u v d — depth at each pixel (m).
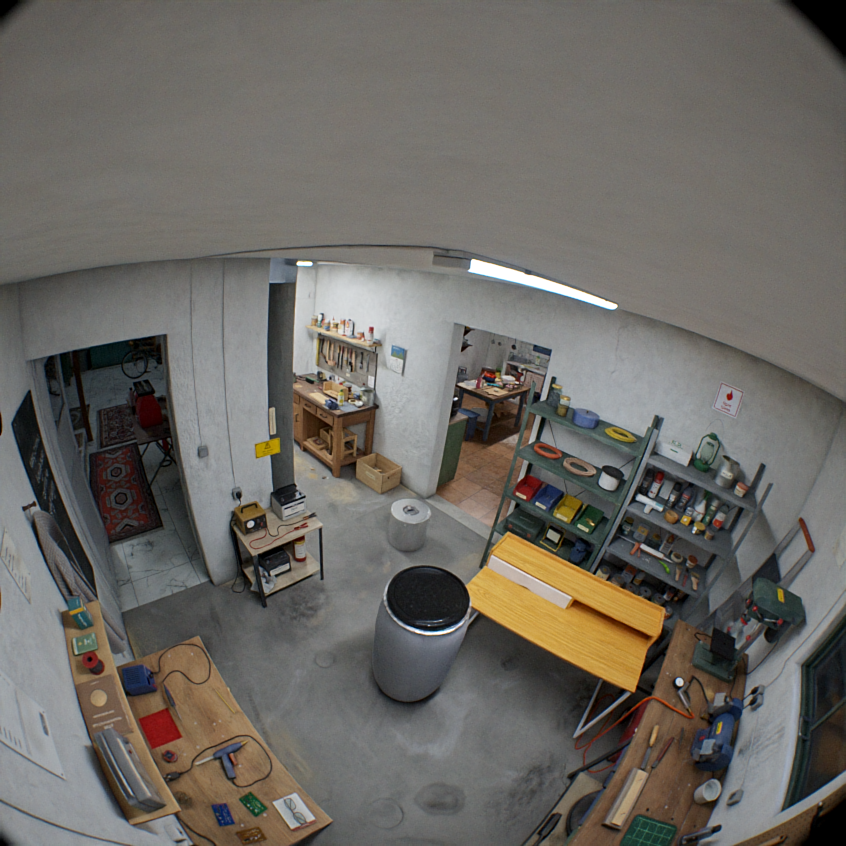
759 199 0.055
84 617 0.822
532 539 2.799
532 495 2.732
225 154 0.113
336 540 3.305
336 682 1.977
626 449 2.040
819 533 1.018
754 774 0.388
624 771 0.800
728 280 0.174
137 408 3.296
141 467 3.742
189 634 2.045
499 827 1.058
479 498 4.238
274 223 0.366
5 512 0.634
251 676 1.884
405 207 0.241
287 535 2.417
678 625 1.523
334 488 4.091
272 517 2.566
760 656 1.042
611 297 0.998
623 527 2.379
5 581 0.487
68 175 0.082
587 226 0.186
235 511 2.345
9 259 0.243
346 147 0.115
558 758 1.468
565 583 1.909
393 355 3.916
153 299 1.556
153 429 3.305
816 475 1.272
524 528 2.828
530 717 1.788
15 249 0.197
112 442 4.161
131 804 0.312
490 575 2.115
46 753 0.229
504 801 1.226
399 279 3.635
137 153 0.088
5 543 0.566
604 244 0.226
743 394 1.658
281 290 2.321
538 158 0.100
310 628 2.358
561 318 2.546
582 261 0.359
